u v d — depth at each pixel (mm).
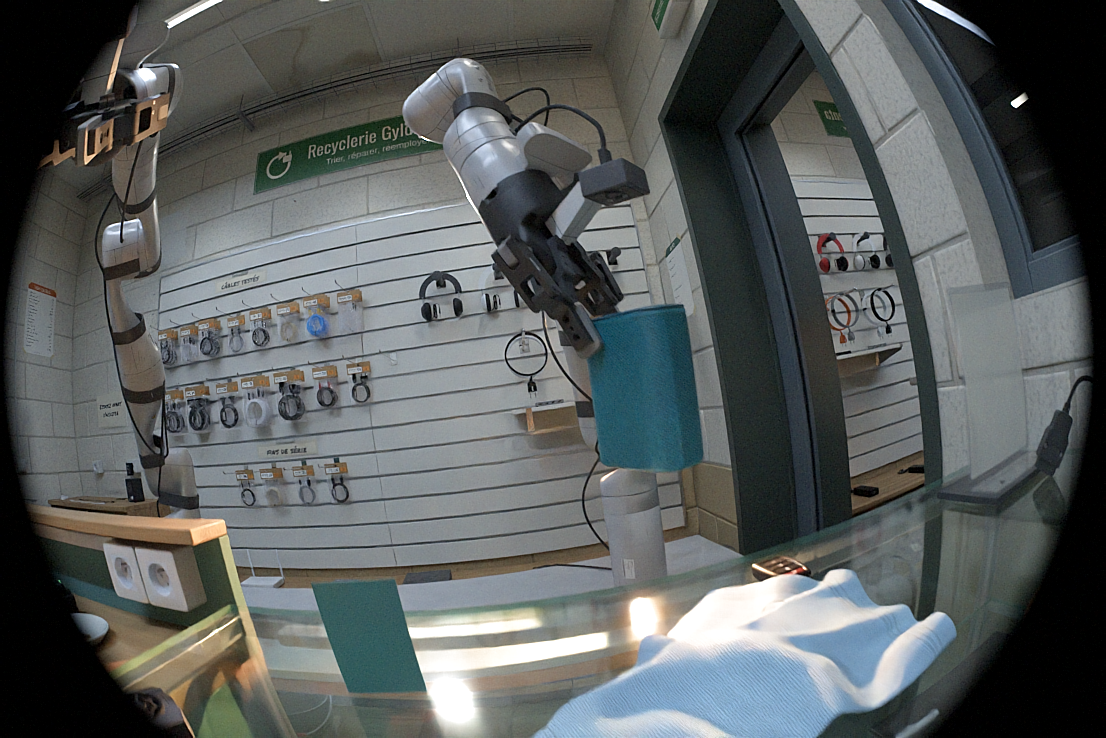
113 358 1950
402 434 1970
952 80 477
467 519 1939
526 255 372
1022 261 447
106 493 1847
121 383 536
